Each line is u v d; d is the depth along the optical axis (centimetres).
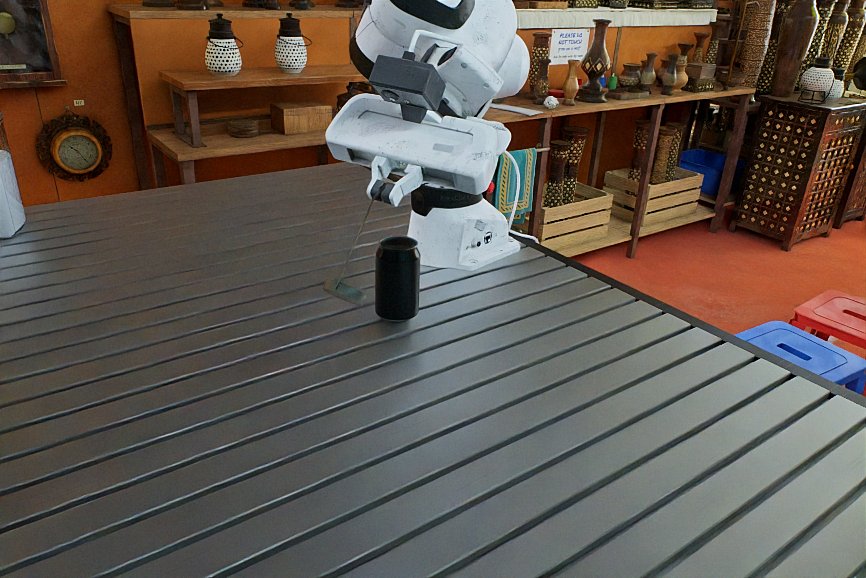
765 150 356.1
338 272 114.0
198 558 59.0
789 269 337.3
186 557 59.0
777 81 346.8
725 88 333.6
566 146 304.7
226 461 70.4
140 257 116.2
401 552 60.5
